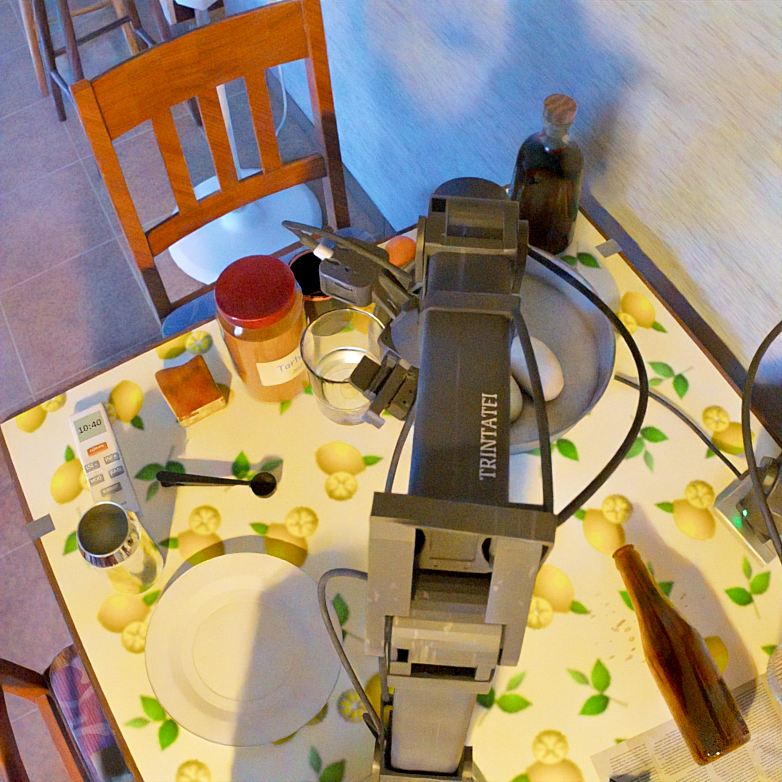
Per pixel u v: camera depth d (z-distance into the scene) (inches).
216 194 52.84
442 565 18.17
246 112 91.02
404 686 19.24
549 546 16.12
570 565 34.70
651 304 41.27
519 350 38.58
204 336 40.55
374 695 32.14
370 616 17.71
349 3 63.55
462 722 21.31
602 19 38.35
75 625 33.47
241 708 31.61
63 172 87.21
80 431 37.19
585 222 43.92
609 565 34.66
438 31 53.38
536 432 37.74
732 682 31.94
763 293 37.26
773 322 37.47
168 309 55.58
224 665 32.54
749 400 20.58
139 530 31.49
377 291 27.32
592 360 39.58
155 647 32.51
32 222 83.70
